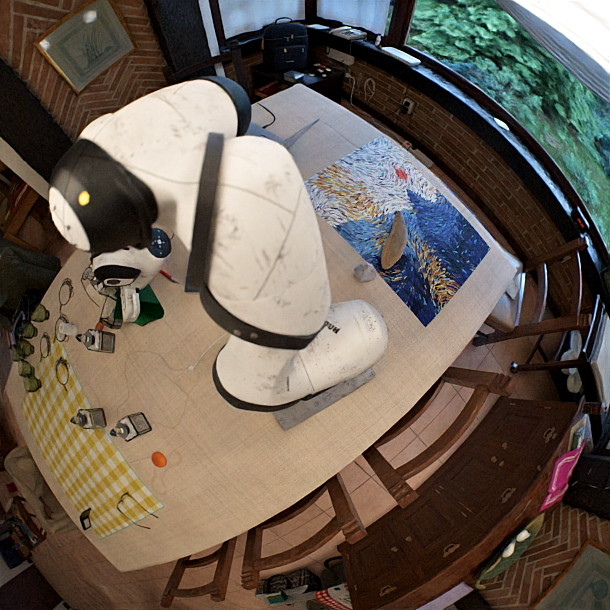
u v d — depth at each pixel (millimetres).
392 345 751
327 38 1210
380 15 821
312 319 260
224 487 670
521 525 552
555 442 684
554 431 746
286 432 707
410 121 1552
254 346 276
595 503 314
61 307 766
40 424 663
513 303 1085
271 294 213
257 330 243
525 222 1370
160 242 497
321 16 1099
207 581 1135
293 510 804
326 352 348
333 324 359
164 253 501
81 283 784
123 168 127
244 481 676
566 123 2375
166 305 770
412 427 1420
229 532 632
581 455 575
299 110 919
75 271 793
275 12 957
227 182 152
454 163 1595
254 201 162
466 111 1049
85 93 696
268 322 238
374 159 867
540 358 1481
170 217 174
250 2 742
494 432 1224
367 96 1690
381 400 723
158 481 664
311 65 1422
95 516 593
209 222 160
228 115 192
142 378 728
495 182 1390
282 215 177
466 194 1709
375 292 778
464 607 403
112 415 701
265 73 1398
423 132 1600
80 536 1076
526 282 1588
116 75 773
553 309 1518
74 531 1080
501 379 591
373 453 774
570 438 624
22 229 1718
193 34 804
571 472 561
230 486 671
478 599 400
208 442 697
